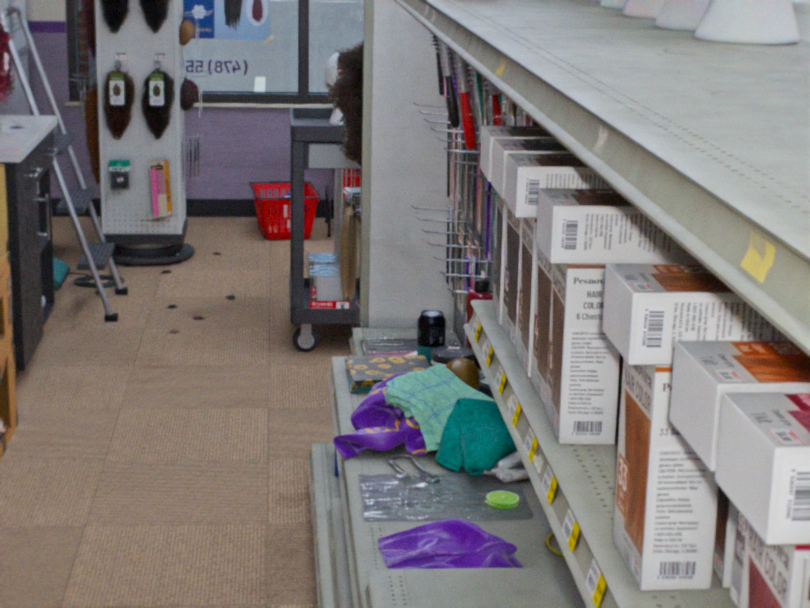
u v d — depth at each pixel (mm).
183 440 4871
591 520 1184
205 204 8260
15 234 5116
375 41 4166
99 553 4022
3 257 4727
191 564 3968
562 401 1340
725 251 750
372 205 4283
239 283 6869
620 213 1299
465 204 3802
